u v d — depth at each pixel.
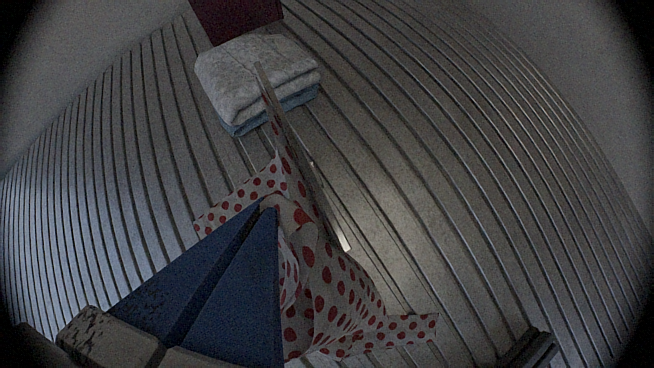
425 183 0.277
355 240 0.257
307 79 0.270
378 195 0.270
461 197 0.271
